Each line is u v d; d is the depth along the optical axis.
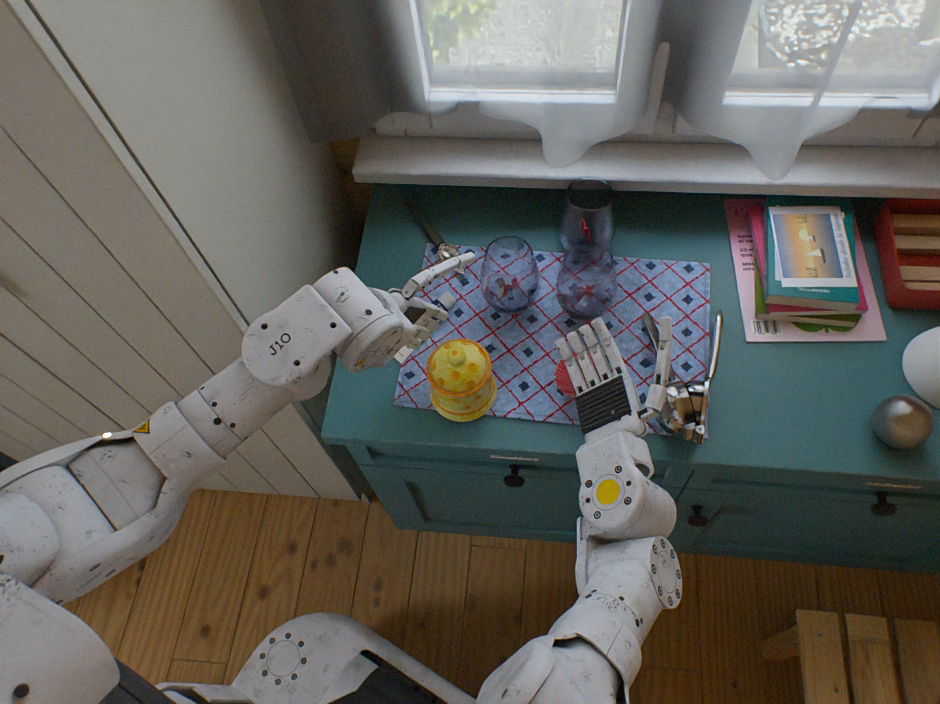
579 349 1.007
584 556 0.849
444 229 1.256
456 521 1.532
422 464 1.208
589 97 0.990
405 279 1.214
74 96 0.618
